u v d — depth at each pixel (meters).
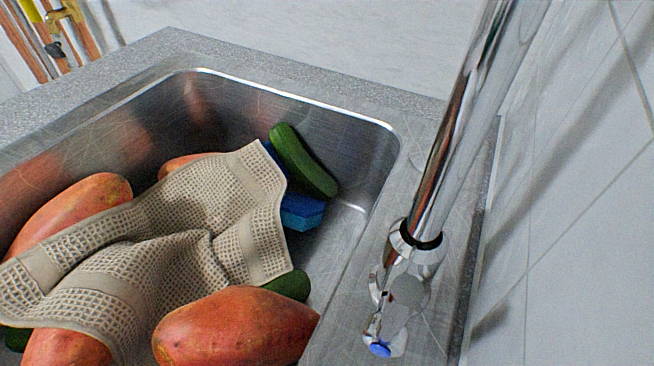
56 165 0.408
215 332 0.284
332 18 0.514
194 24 0.634
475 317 0.267
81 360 0.277
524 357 0.163
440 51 0.479
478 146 0.164
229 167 0.474
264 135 0.566
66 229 0.356
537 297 0.172
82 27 0.686
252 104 0.535
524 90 0.405
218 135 0.613
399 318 0.157
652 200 0.114
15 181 0.375
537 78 0.358
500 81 0.137
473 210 0.354
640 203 0.119
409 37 0.484
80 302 0.302
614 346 0.107
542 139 0.260
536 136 0.280
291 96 0.495
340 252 0.511
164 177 0.504
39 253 0.337
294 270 0.442
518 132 0.353
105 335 0.296
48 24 0.637
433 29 0.464
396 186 0.375
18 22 0.763
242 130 0.582
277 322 0.321
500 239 0.275
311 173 0.519
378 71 0.538
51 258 0.337
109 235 0.377
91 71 0.515
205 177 0.493
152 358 0.386
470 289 0.296
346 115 0.473
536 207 0.219
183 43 0.594
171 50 0.574
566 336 0.135
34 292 0.322
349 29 0.514
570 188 0.179
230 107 0.560
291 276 0.431
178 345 0.274
